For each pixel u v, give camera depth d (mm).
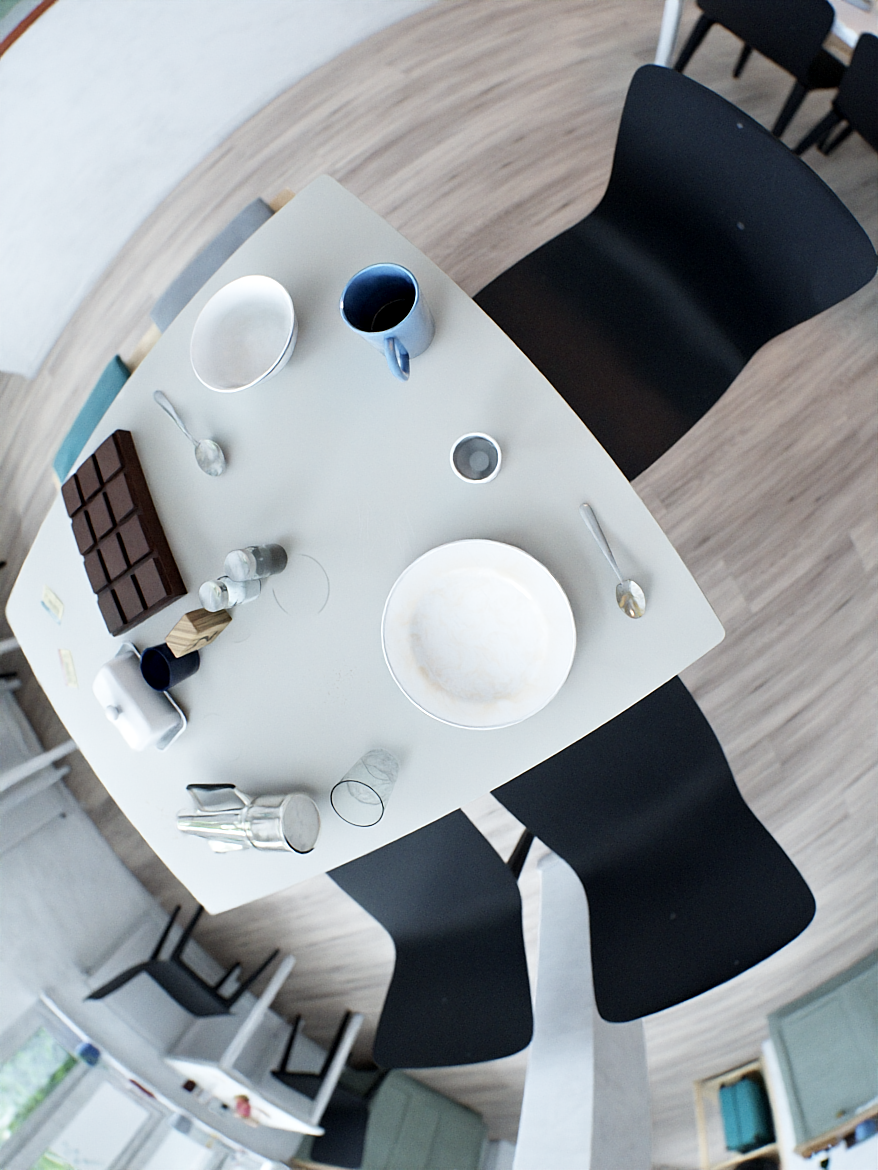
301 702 597
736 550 1093
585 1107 498
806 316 438
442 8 816
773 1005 1313
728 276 525
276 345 503
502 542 500
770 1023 1261
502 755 548
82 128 696
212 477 565
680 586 465
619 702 504
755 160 309
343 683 577
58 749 1539
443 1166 1382
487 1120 1952
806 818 1159
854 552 995
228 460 555
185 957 1829
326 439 522
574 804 873
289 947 1797
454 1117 1753
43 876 1559
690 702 772
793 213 332
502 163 998
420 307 391
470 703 527
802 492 1012
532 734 534
